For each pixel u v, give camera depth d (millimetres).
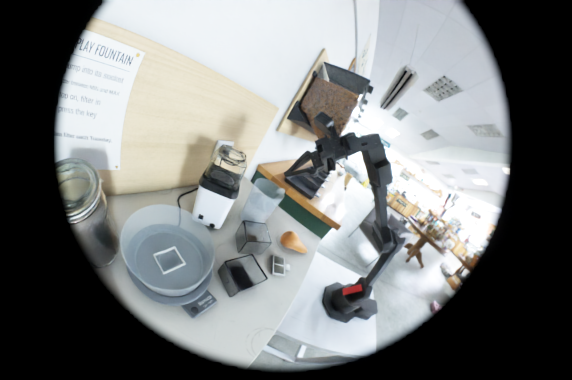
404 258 1664
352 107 667
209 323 96
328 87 730
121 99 155
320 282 409
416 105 3293
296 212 744
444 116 2366
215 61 323
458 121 1890
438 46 978
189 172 422
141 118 216
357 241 1880
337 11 588
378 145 253
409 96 3175
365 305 261
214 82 340
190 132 358
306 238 511
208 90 338
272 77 549
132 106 185
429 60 1398
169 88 245
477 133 1393
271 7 328
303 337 152
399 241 231
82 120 84
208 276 184
